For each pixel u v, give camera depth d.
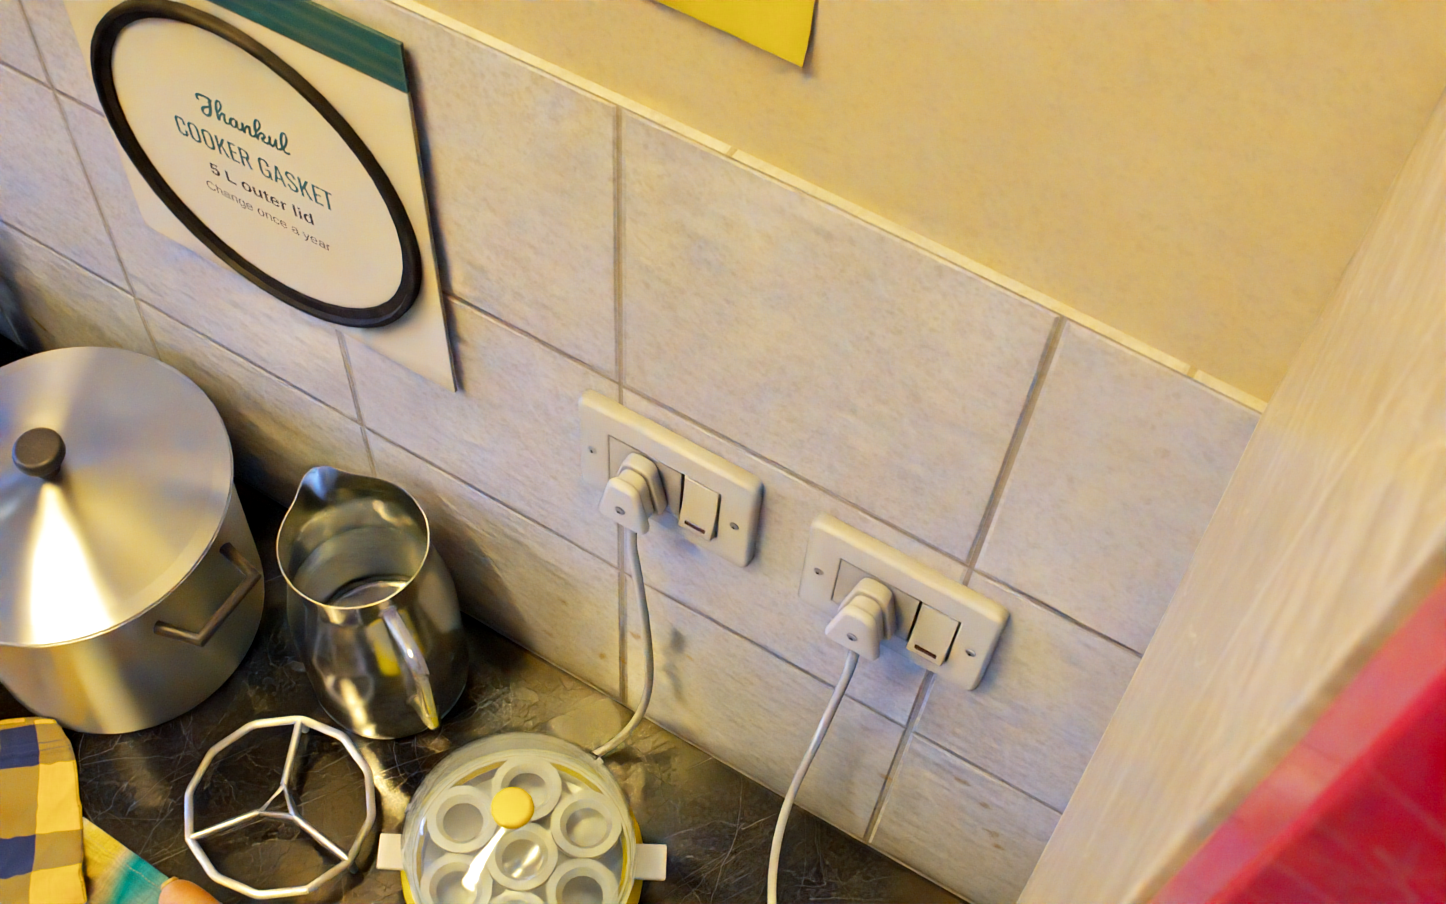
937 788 0.987
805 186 0.635
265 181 0.852
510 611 1.150
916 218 0.618
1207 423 0.607
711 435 0.814
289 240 0.888
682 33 0.610
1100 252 0.578
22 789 1.106
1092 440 0.653
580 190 0.715
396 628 0.995
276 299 0.971
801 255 0.665
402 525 1.092
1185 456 0.628
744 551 0.869
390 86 0.721
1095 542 0.705
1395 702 0.122
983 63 0.540
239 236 0.919
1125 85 0.514
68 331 1.220
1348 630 0.151
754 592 0.920
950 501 0.742
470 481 1.017
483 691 1.166
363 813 1.114
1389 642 0.136
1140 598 0.718
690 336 0.756
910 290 0.644
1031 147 0.558
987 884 1.059
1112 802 0.329
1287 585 0.222
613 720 1.158
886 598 0.811
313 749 1.137
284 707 1.153
